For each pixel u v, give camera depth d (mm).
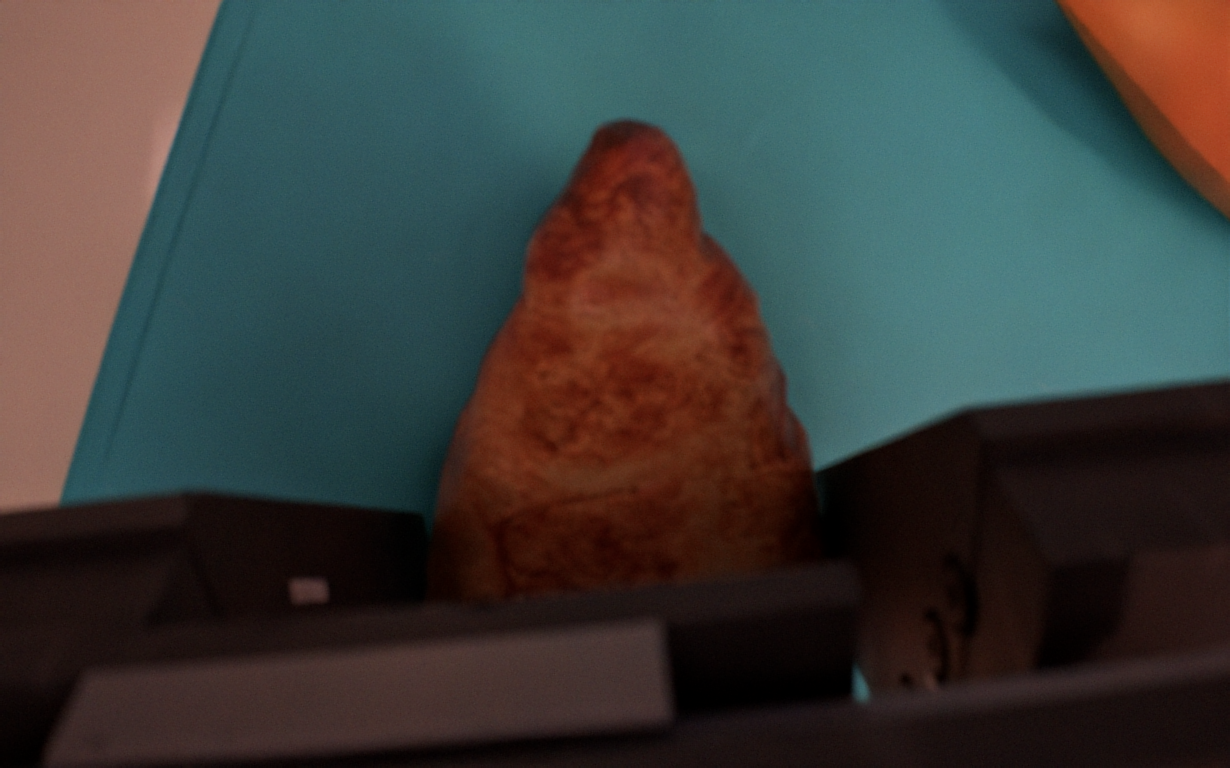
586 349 136
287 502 112
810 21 181
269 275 180
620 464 143
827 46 182
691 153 183
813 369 190
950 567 97
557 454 141
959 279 190
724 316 136
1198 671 65
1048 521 77
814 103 183
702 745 58
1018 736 56
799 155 184
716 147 183
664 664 70
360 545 138
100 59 174
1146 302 193
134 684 67
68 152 176
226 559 94
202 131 176
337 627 70
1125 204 190
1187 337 195
